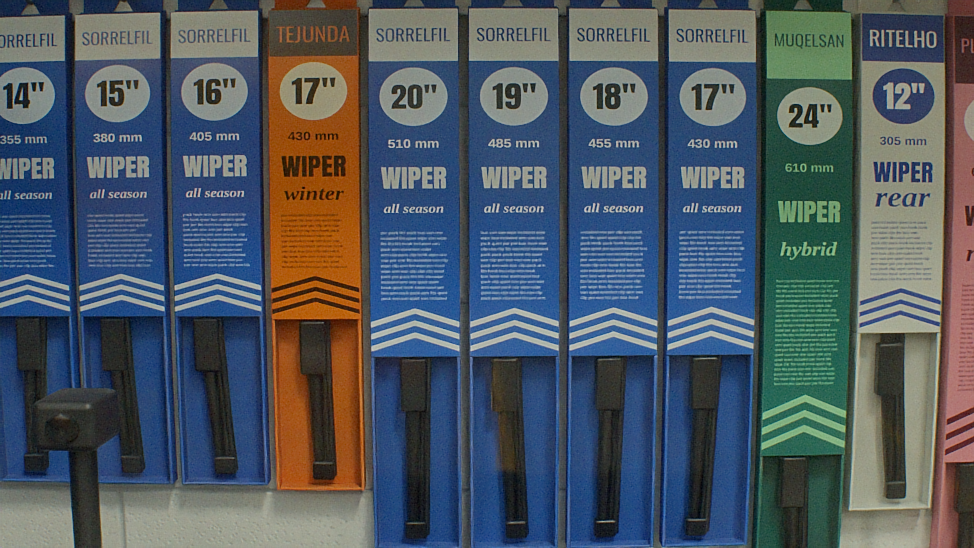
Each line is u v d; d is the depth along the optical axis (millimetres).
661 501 1259
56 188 1212
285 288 1224
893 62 1209
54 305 1223
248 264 1221
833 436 1241
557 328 1230
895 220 1224
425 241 1220
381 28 1201
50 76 1202
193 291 1223
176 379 1258
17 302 1222
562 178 1248
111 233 1217
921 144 1217
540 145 1213
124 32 1199
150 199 1214
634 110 1211
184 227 1217
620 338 1231
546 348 1231
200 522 1269
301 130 1210
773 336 1231
